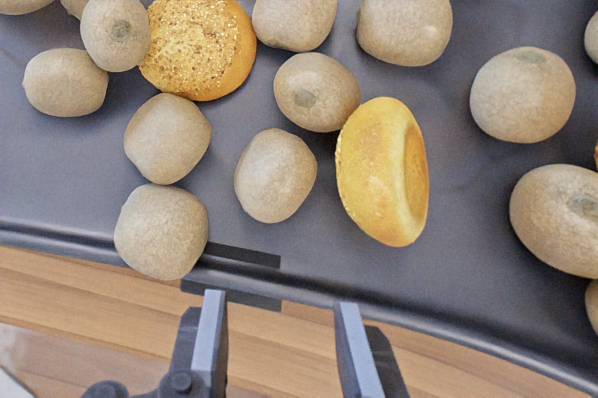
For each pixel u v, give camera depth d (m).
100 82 0.307
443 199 0.307
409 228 0.259
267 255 0.307
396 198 0.249
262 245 0.309
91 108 0.312
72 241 0.312
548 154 0.310
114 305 0.360
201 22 0.313
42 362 1.165
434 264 0.299
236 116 0.330
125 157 0.330
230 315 0.352
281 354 0.343
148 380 1.137
